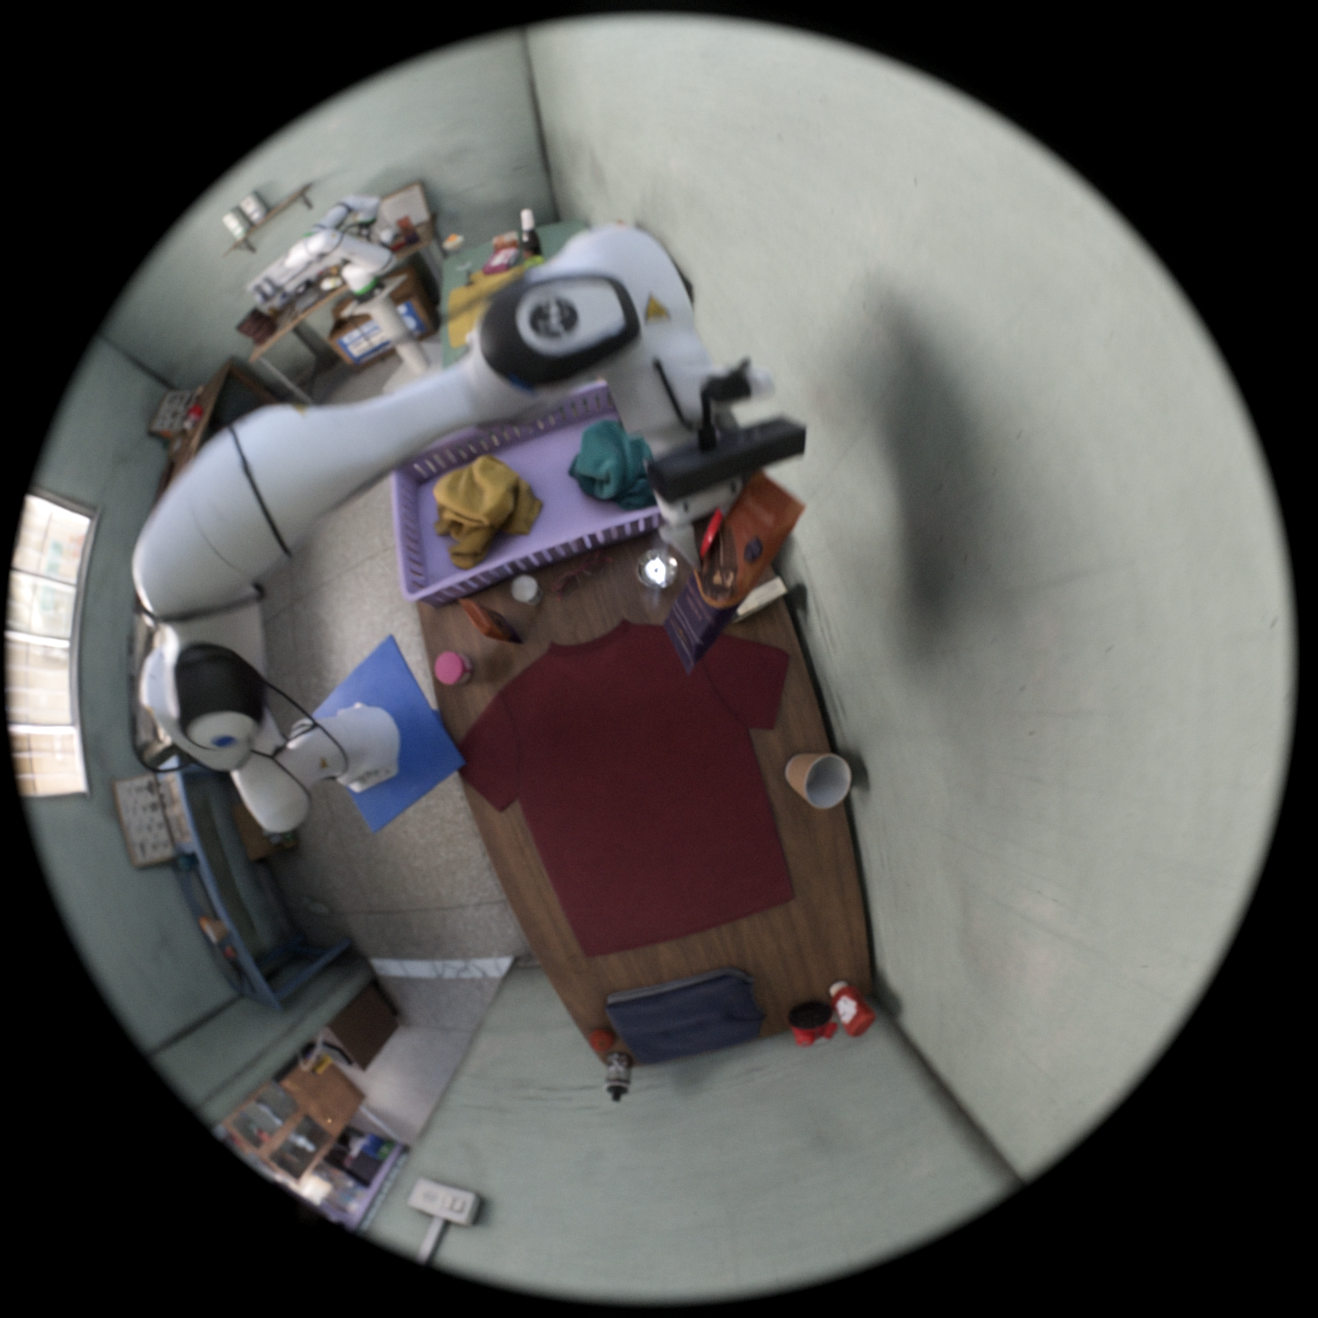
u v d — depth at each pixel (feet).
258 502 0.453
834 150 0.371
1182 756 0.258
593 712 2.444
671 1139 1.402
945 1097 0.895
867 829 2.242
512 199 3.704
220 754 0.820
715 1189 0.811
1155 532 0.290
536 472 2.569
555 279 0.525
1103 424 0.326
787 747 2.442
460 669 2.307
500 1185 0.795
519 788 2.405
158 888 1.801
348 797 4.936
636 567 2.532
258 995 2.233
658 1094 1.949
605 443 2.224
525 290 0.516
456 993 4.660
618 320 0.617
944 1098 0.891
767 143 0.519
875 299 0.783
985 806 1.092
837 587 1.900
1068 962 0.508
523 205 3.955
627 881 2.356
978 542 0.902
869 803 2.152
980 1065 0.761
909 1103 1.027
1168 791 0.291
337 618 5.163
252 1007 2.167
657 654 2.473
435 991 4.651
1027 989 0.673
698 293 1.870
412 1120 4.068
